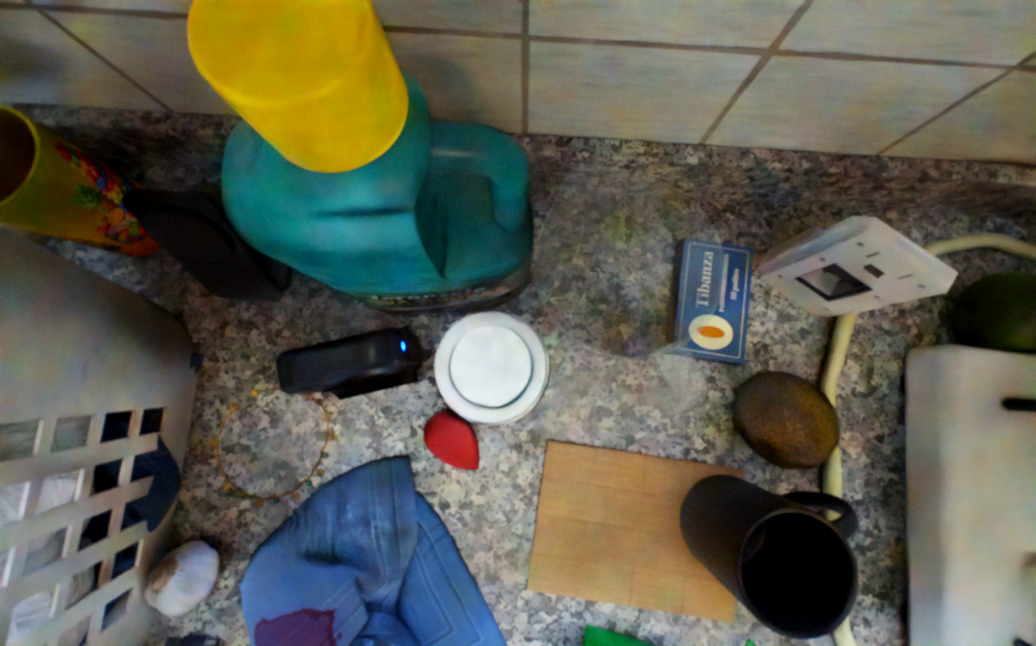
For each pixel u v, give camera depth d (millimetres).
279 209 192
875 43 249
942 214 425
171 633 360
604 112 327
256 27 128
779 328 406
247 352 397
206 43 128
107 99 349
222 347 397
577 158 360
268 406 390
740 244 418
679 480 379
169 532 367
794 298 402
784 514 341
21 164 340
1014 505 321
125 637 325
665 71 281
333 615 306
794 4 227
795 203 418
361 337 327
